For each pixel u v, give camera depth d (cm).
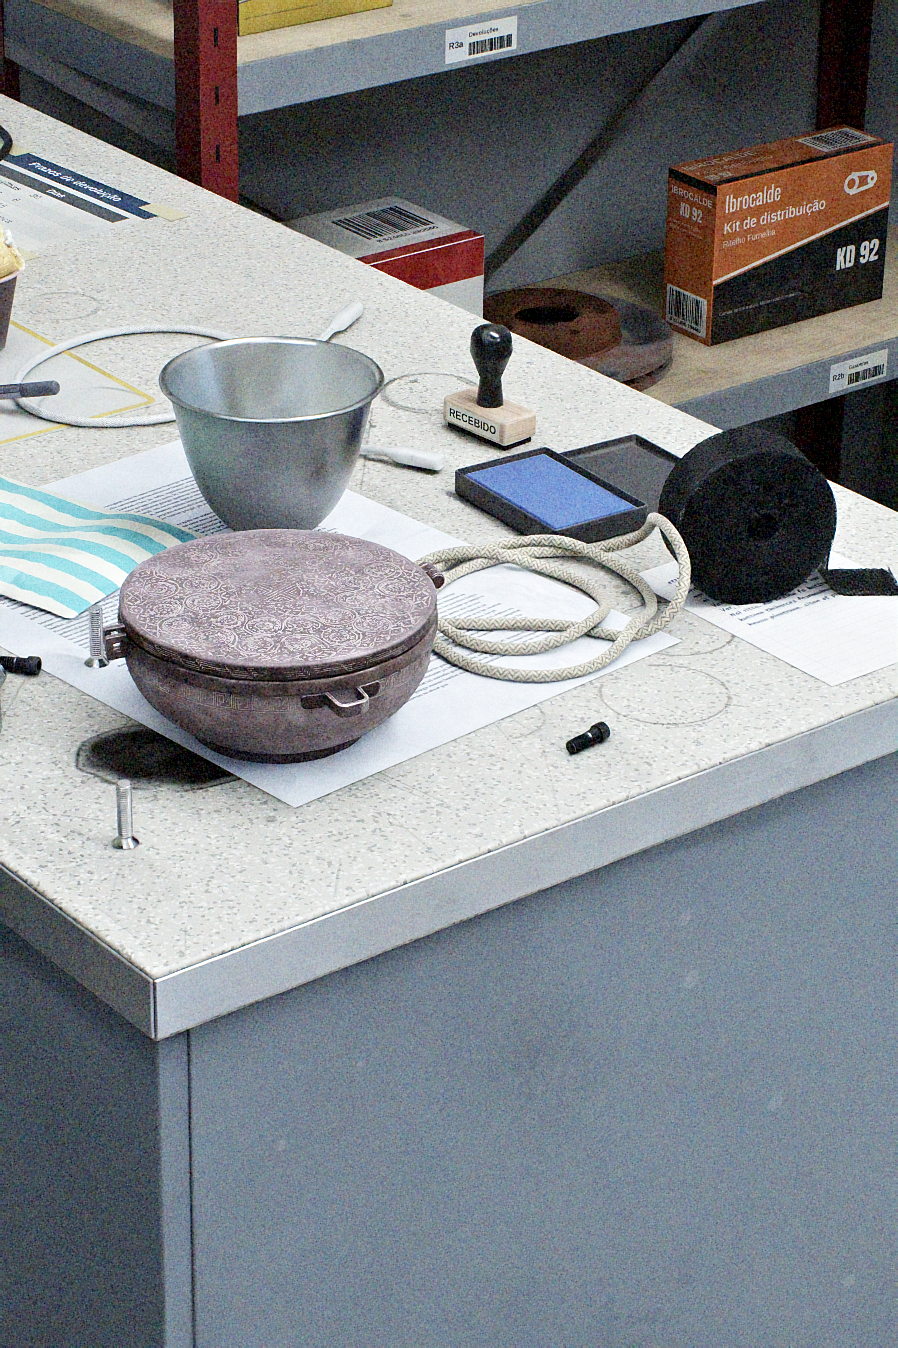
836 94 386.6
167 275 254.3
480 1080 188.6
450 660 198.2
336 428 205.3
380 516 216.5
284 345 214.4
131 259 257.2
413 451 223.0
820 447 406.0
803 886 199.9
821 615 204.8
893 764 201.0
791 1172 209.4
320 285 252.9
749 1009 201.0
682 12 319.9
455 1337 195.3
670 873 192.1
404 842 180.3
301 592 188.1
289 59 293.7
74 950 173.9
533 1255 196.9
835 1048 207.5
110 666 197.6
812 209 353.7
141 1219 179.2
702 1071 200.4
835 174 353.9
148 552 209.6
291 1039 178.2
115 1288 183.8
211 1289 181.4
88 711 192.8
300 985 177.2
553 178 365.8
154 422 229.0
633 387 340.3
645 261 374.2
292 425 203.6
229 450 205.1
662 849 190.9
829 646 201.2
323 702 181.9
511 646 199.1
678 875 192.6
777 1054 204.2
